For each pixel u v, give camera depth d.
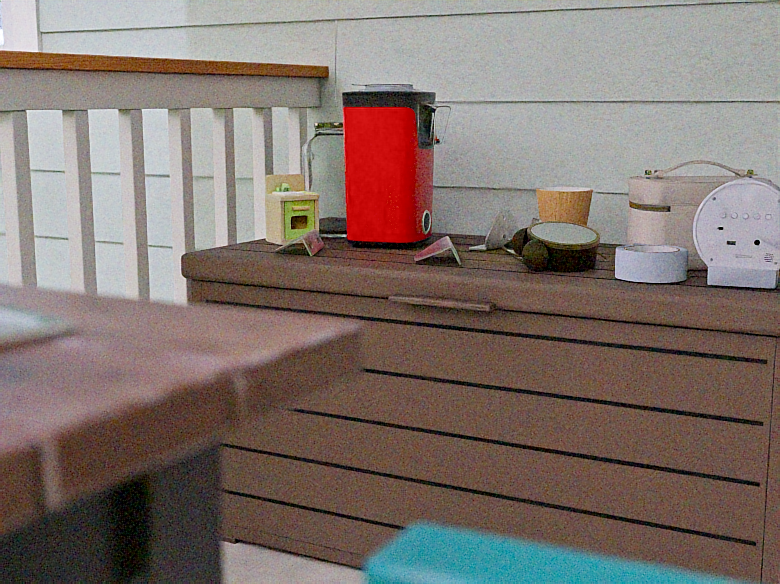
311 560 1.987
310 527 1.966
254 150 2.301
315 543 1.966
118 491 0.480
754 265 1.610
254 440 1.998
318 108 2.463
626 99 2.115
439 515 1.830
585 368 1.663
